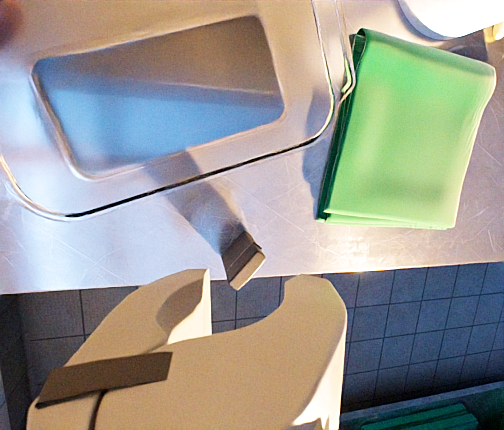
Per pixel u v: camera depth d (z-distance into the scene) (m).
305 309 0.111
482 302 1.744
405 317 1.619
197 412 0.068
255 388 0.075
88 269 0.280
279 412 0.068
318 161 0.312
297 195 0.315
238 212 0.303
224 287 1.306
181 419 0.066
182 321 0.134
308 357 0.085
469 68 0.310
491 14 0.249
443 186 0.349
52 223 0.263
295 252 0.331
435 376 1.795
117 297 1.199
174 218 0.289
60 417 0.066
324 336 0.095
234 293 1.325
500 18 0.255
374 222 0.337
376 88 0.297
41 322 1.148
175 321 0.128
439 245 0.381
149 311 0.108
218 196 0.294
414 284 1.578
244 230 0.309
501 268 1.716
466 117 0.332
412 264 0.377
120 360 0.081
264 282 1.350
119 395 0.072
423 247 0.375
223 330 1.356
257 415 0.067
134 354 0.086
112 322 0.101
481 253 0.403
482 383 1.927
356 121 0.299
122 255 0.285
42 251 0.266
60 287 0.277
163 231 0.289
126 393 0.073
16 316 1.096
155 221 0.285
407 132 0.321
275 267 0.329
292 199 0.315
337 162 0.305
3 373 1.018
